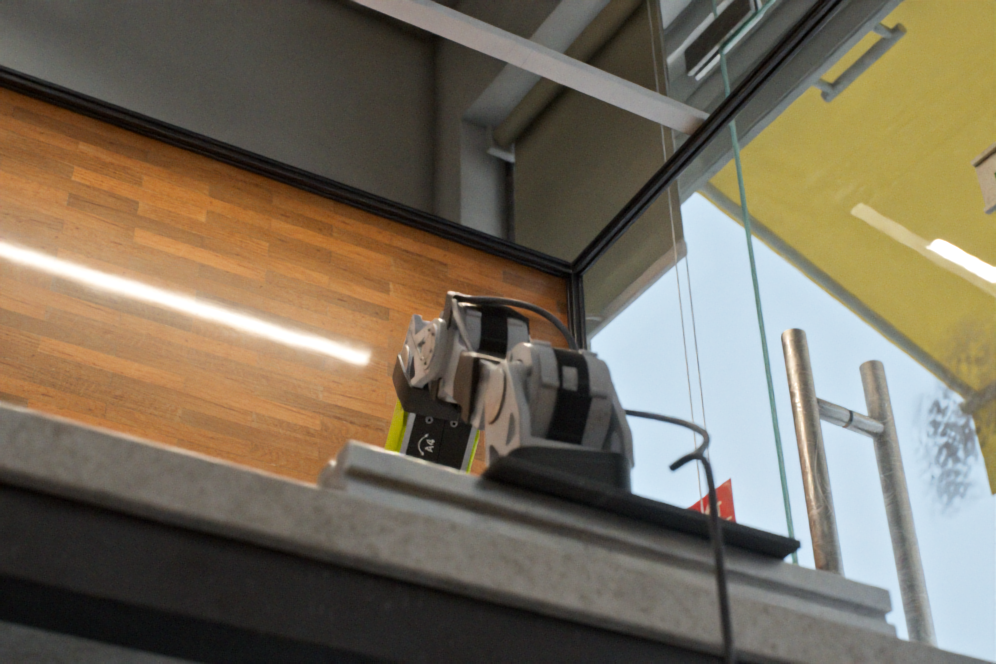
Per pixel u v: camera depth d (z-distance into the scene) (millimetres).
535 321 2280
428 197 2956
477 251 2298
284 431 1949
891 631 954
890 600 969
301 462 1937
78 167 2009
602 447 1034
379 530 789
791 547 930
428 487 836
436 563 795
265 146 2791
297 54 2966
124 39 2739
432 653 777
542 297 2314
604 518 886
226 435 1903
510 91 2916
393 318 2143
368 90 3023
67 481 715
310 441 1961
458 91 3023
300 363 2020
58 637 842
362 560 777
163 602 718
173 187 2072
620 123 2579
